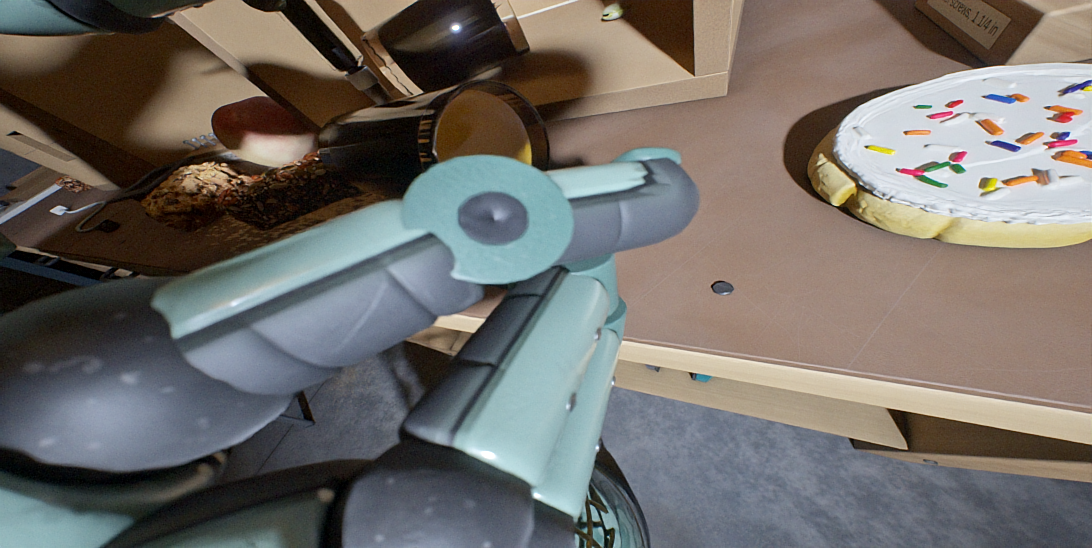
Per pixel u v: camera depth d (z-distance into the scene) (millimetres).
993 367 82
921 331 91
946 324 91
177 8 75
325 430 1117
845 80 165
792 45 199
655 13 260
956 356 86
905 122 115
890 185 102
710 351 106
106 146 449
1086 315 83
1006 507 572
